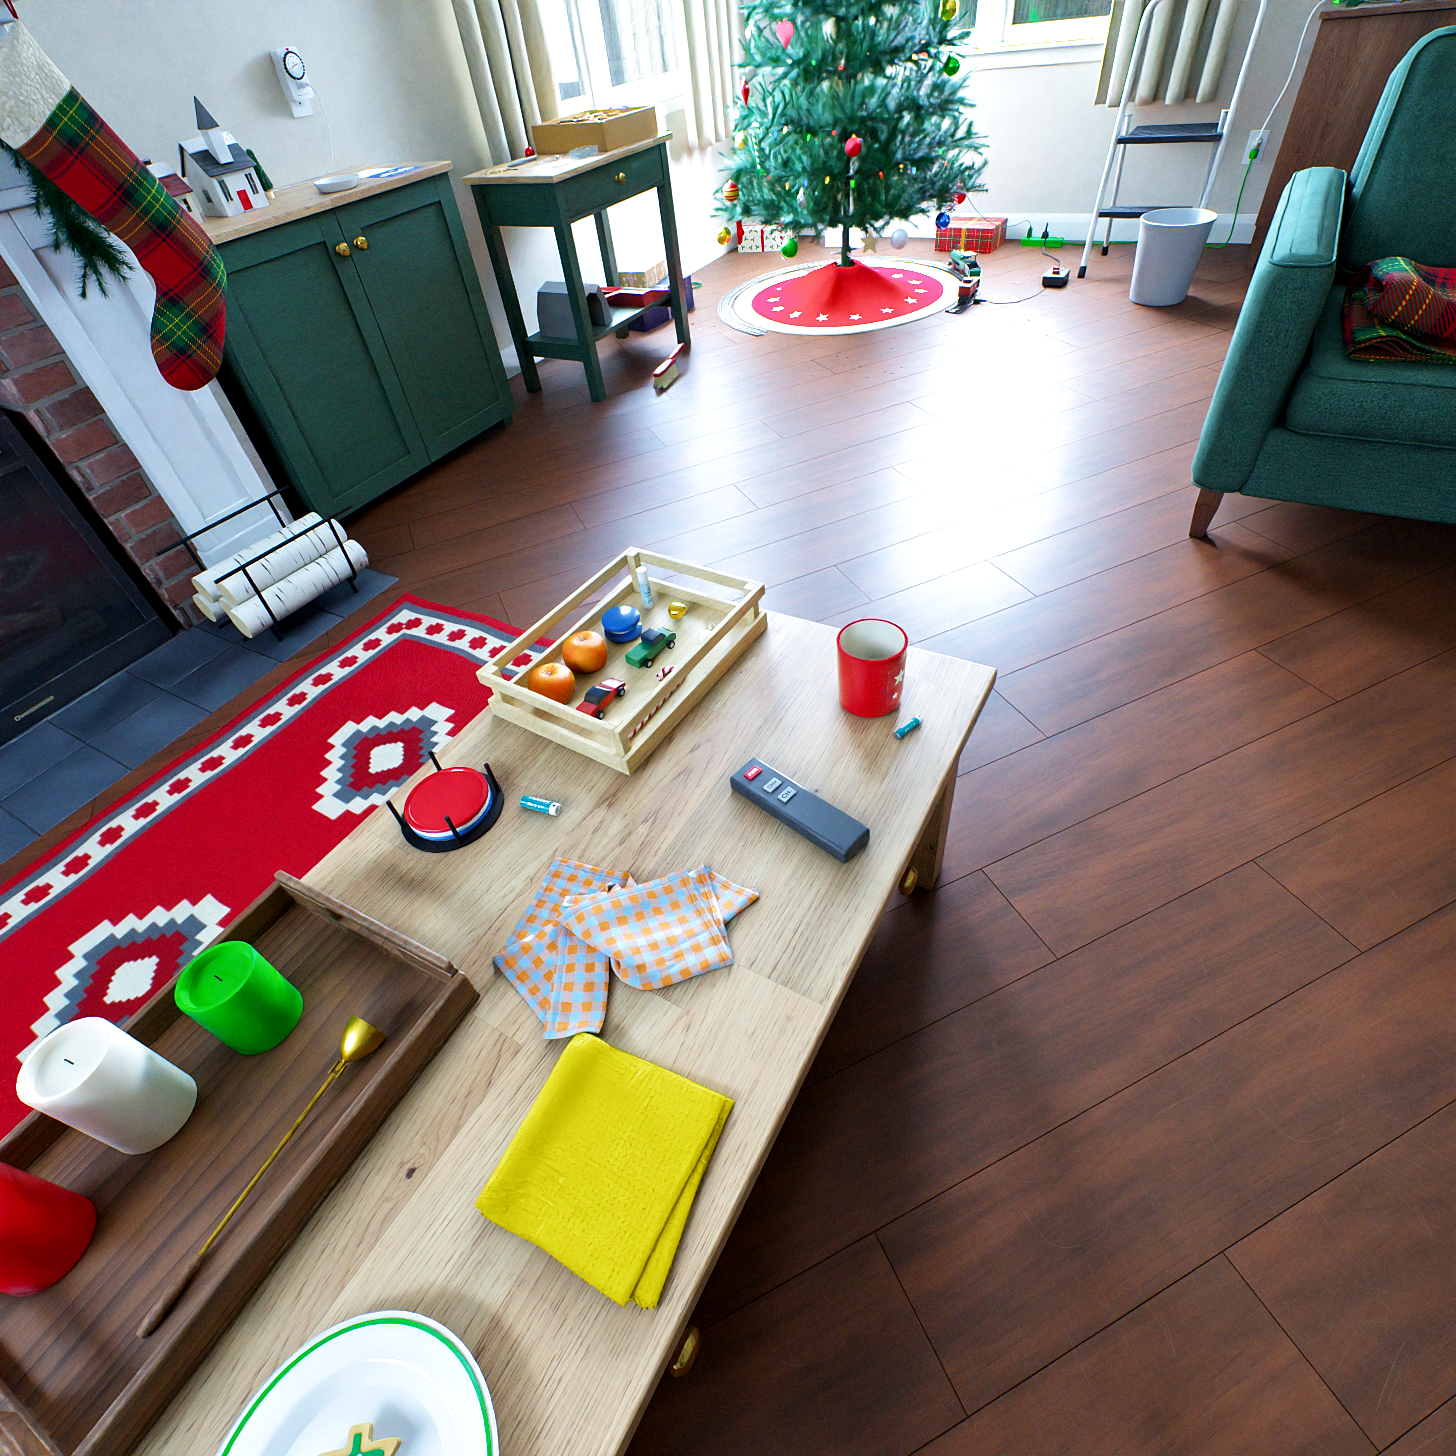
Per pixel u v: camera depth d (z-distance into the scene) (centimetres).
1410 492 159.8
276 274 199.5
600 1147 62.8
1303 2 292.1
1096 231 368.3
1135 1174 95.2
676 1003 72.1
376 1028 69.7
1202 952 114.3
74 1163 66.7
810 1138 102.0
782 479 233.0
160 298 158.0
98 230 158.2
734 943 75.9
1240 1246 89.0
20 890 147.9
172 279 157.5
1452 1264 85.8
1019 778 141.4
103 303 170.3
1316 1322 83.6
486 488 250.2
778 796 85.7
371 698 177.6
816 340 314.6
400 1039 71.7
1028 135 359.1
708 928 76.5
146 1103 64.3
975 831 134.1
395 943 73.3
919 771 89.1
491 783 94.6
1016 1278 89.1
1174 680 155.0
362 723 171.7
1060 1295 87.6
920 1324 87.1
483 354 262.6
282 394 209.5
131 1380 52.3
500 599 202.7
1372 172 170.9
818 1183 98.1
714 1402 84.2
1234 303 294.8
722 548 208.8
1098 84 326.3
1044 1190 95.0
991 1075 105.2
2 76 128.7
